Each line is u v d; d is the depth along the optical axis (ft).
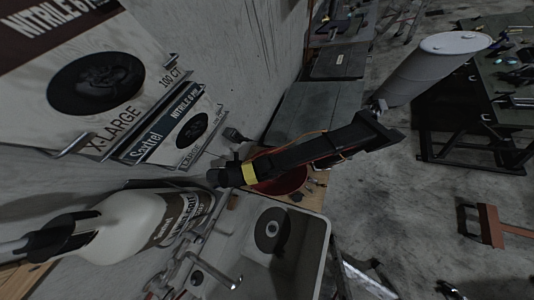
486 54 3.536
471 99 4.717
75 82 0.394
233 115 1.608
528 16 3.861
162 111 0.682
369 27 3.492
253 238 2.636
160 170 0.967
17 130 0.349
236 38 1.259
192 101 0.800
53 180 0.550
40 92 0.362
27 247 0.398
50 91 0.374
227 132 1.479
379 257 3.280
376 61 6.758
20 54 0.324
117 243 0.529
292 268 2.284
